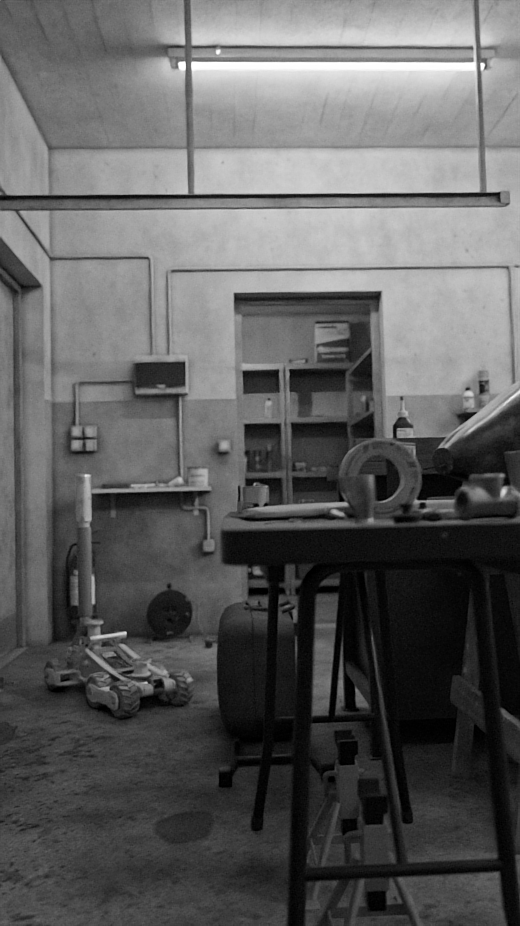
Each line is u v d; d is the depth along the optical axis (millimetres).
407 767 2143
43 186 4301
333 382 6533
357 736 2433
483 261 4548
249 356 6510
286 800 1930
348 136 4396
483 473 1772
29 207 3014
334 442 6508
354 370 5862
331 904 1297
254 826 1757
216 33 3396
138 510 4378
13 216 3665
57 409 4385
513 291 4531
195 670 3449
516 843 1607
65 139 4342
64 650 4007
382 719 1155
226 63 3519
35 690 3153
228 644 2384
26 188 3923
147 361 4340
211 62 3545
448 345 4513
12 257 3738
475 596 1049
